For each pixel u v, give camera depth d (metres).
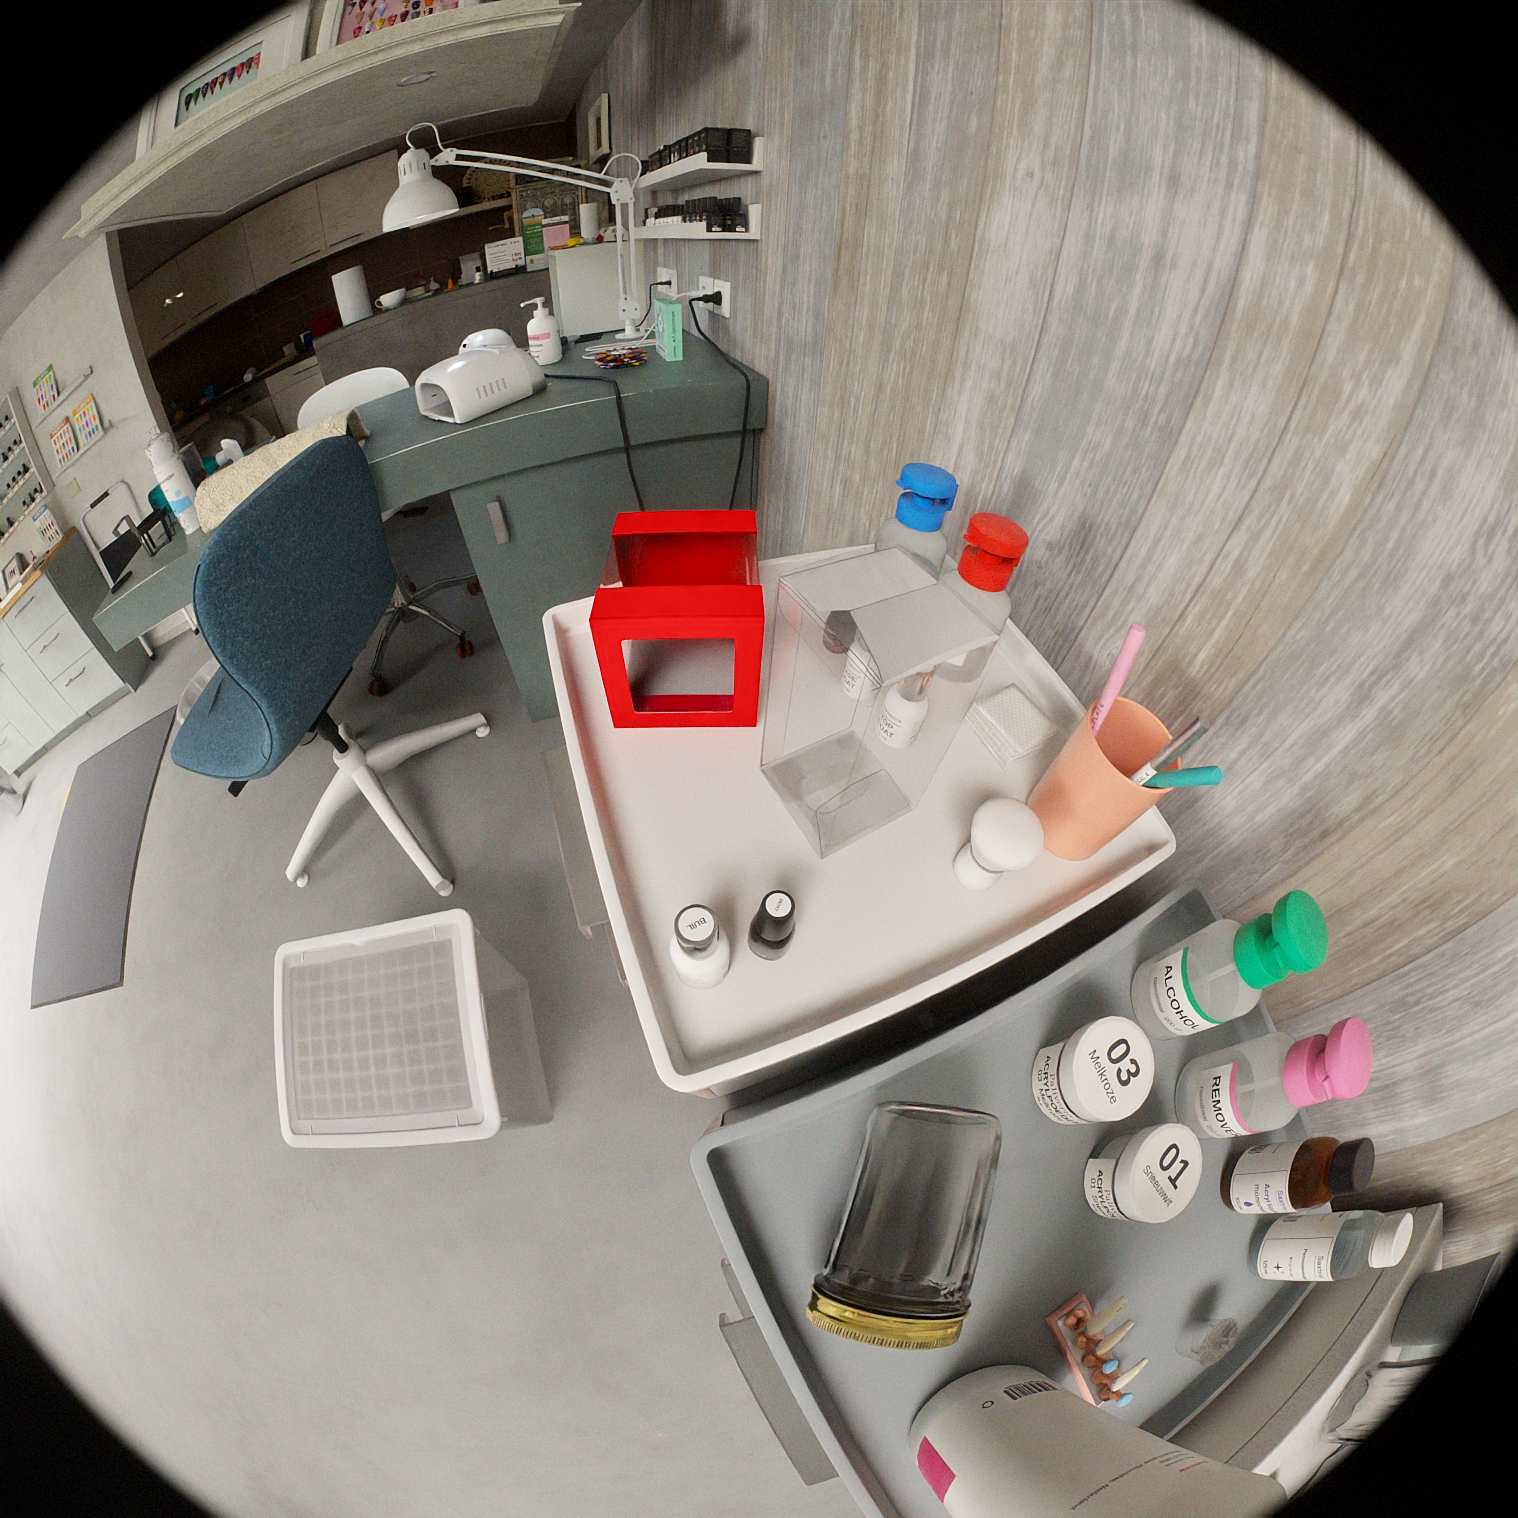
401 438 0.728
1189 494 0.279
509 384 0.741
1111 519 0.360
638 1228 0.779
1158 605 0.347
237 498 0.608
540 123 1.441
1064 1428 0.082
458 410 0.708
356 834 1.193
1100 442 0.335
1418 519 0.112
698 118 0.560
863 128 0.318
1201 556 0.291
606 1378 0.587
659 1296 0.703
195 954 0.958
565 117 1.425
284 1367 0.409
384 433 0.759
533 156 1.650
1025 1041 0.270
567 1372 0.586
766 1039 0.274
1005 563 0.344
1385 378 0.087
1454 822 0.129
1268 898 0.296
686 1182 0.835
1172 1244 0.185
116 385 0.695
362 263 1.801
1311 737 0.241
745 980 0.291
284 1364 0.415
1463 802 0.121
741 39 0.303
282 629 0.572
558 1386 0.563
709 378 0.825
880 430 0.613
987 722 0.371
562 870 1.172
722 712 0.371
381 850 1.174
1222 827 0.336
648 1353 0.630
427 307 1.286
